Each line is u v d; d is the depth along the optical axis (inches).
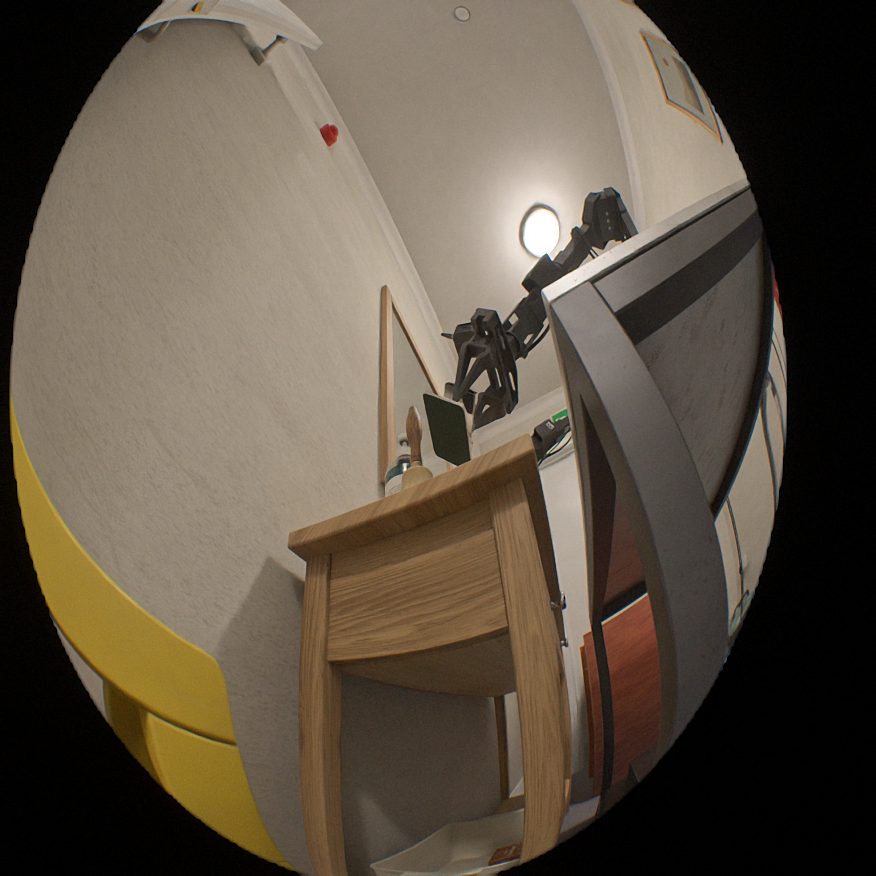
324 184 43.51
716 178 24.73
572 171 63.94
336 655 13.13
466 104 57.15
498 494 13.64
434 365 78.08
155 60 11.46
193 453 13.39
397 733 19.11
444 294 84.17
